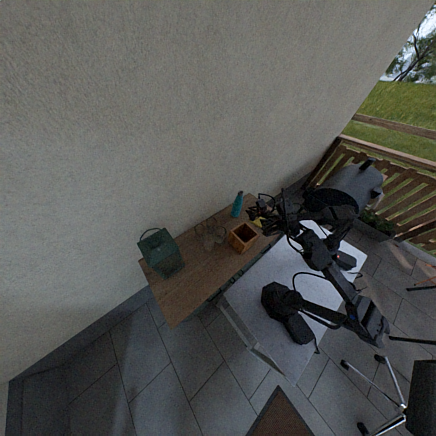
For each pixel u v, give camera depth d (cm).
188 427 103.1
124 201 58.2
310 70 76.6
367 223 204.6
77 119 35.4
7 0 22.5
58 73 29.5
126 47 32.8
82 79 31.9
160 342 132.2
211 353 127.6
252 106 67.7
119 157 46.6
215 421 104.7
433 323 141.6
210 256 92.1
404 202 176.6
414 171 159.3
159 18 33.1
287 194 240.3
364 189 122.0
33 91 29.1
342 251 92.7
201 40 40.3
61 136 35.6
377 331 39.1
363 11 72.6
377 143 397.7
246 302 79.0
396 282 165.8
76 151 39.1
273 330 71.3
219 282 82.1
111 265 78.8
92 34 29.0
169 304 75.2
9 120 29.5
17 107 29.1
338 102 126.2
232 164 87.9
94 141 40.1
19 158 33.6
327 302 79.1
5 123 29.5
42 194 40.6
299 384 116.2
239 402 110.3
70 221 50.1
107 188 50.7
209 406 109.0
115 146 44.0
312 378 118.2
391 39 111.3
